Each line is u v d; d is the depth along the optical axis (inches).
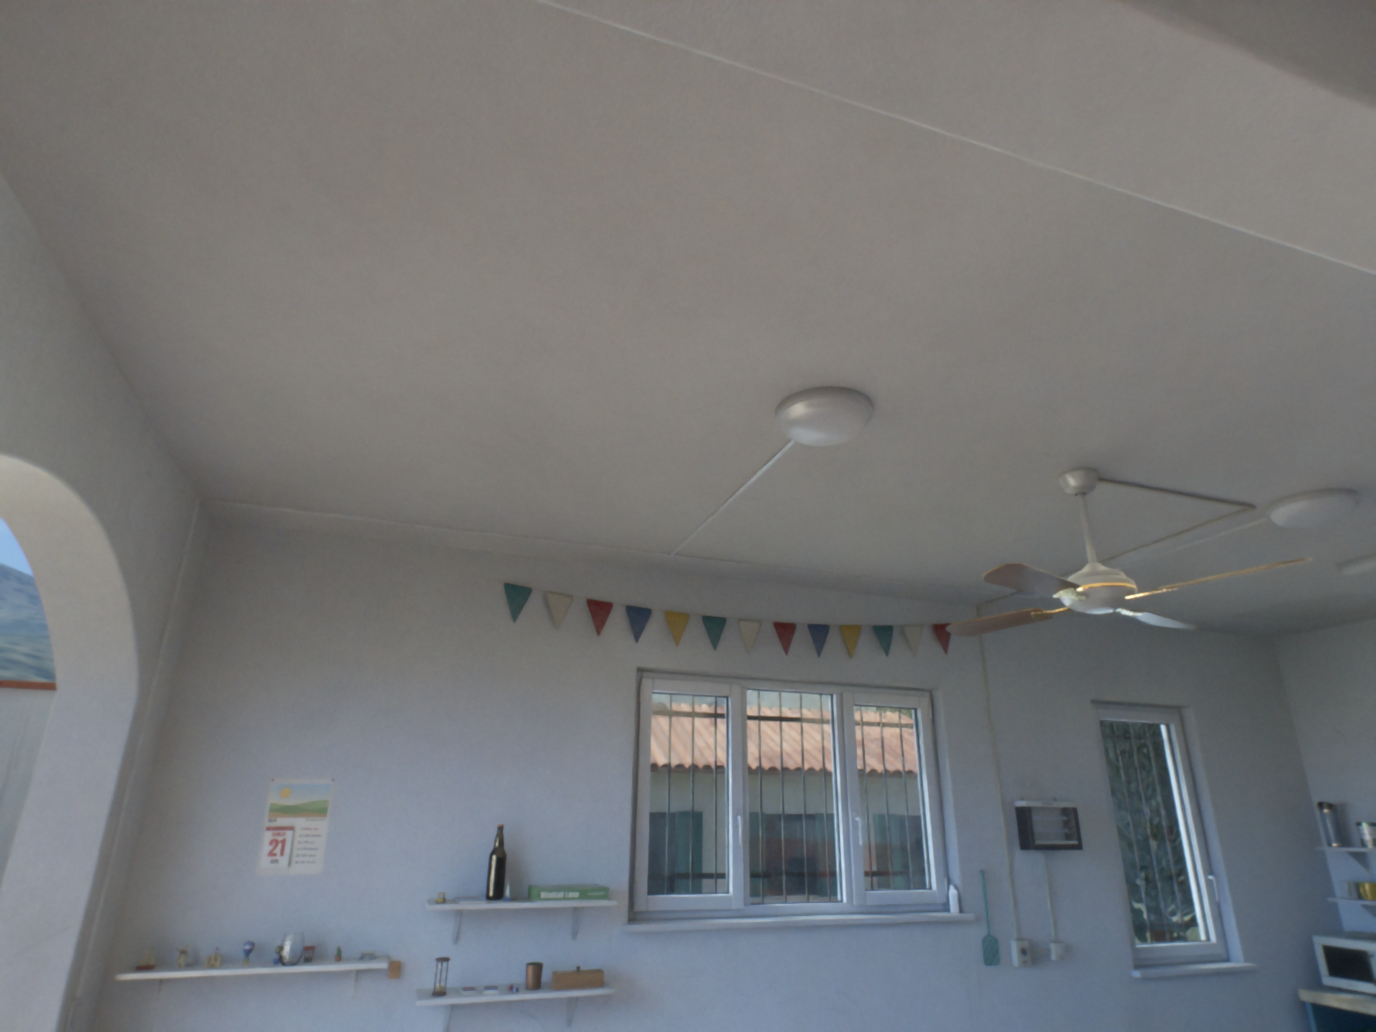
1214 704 199.97
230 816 123.69
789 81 43.51
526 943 131.62
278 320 81.16
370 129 58.51
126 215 67.14
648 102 56.08
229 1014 115.87
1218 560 151.76
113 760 108.18
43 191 64.64
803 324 80.95
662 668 155.01
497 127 58.23
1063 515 130.39
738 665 160.34
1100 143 47.22
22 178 63.34
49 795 104.68
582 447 108.23
